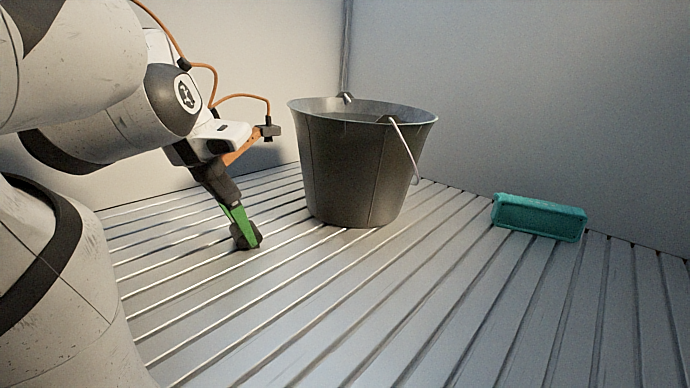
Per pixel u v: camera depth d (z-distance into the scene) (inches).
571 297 22.43
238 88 33.12
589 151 29.94
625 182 28.92
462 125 36.46
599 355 17.63
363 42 41.39
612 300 21.75
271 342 16.30
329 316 18.24
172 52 16.99
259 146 37.43
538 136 32.15
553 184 32.45
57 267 7.72
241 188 33.32
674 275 25.27
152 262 21.23
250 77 33.79
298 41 37.11
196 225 25.93
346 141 23.41
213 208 29.23
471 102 35.21
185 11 27.19
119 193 27.58
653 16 25.19
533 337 18.12
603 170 29.67
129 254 21.79
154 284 19.45
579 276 24.01
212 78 30.72
